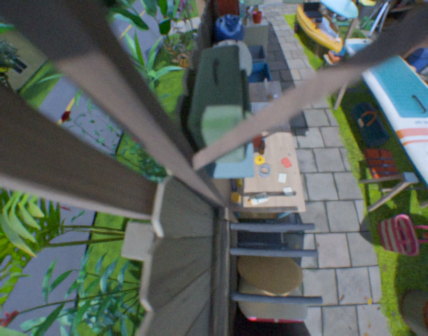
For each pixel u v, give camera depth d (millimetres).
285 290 768
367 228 1605
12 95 113
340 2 2026
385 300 1259
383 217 1607
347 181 1876
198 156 297
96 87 133
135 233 366
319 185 1932
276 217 1712
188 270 426
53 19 76
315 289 1480
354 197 1779
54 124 157
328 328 1293
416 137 1131
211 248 718
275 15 4231
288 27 3755
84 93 139
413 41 81
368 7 3811
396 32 84
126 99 149
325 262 1568
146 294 237
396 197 1655
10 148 114
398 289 1278
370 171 1834
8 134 112
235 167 477
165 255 310
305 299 565
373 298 1306
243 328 860
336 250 1592
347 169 1938
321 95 138
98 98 146
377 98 1446
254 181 1245
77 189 187
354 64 110
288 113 165
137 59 1406
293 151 1288
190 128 331
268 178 1234
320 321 1338
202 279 551
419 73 2346
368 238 1560
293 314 761
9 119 112
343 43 2593
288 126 1401
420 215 1490
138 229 369
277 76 2928
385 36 89
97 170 220
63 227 1337
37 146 139
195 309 456
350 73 115
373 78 1507
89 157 207
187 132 459
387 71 1497
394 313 1195
